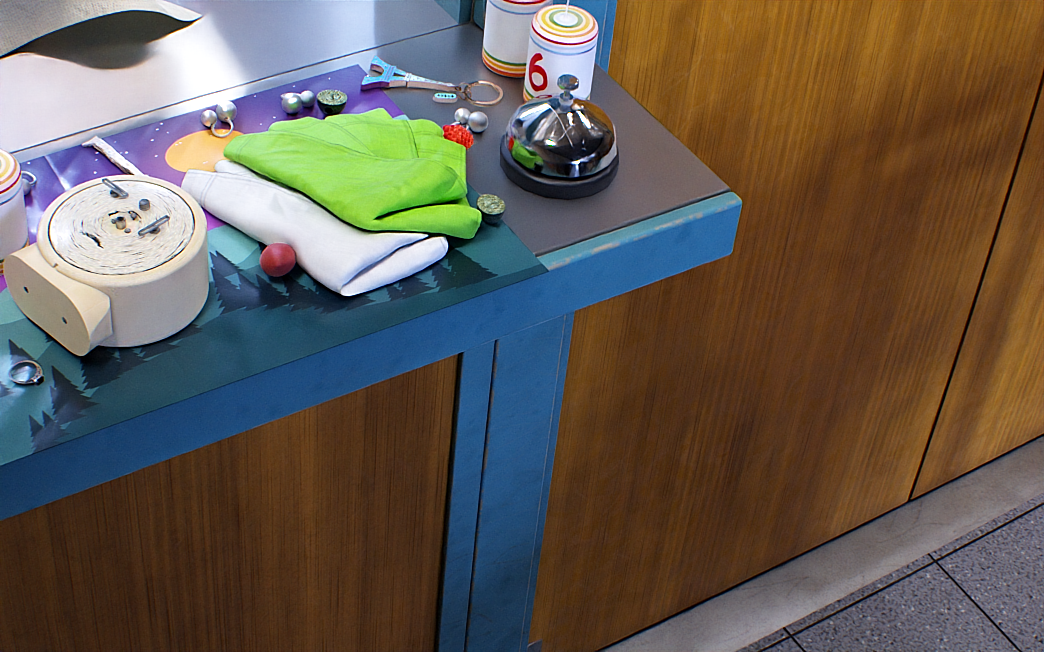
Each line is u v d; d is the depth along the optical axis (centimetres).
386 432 167.7
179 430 110.7
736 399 210.9
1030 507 257.6
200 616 169.1
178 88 132.6
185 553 162.2
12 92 130.6
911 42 186.8
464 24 142.4
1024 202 221.0
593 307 184.4
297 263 118.9
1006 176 214.6
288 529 168.4
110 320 108.9
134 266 108.8
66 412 106.9
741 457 219.9
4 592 151.6
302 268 117.8
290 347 113.0
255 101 132.0
